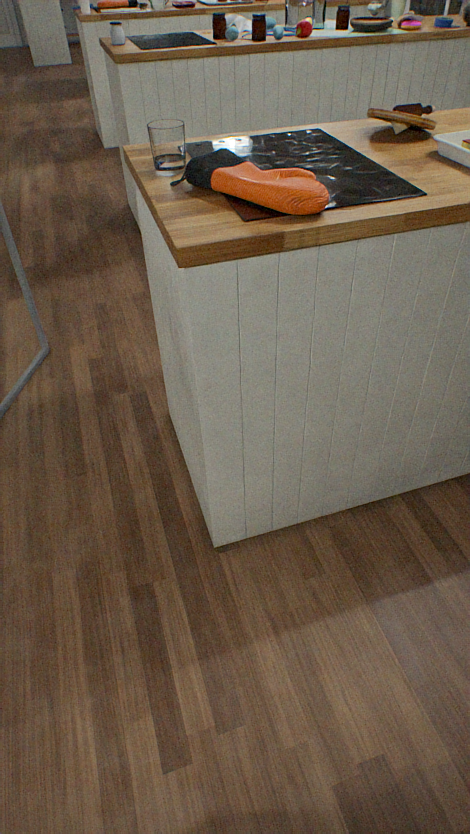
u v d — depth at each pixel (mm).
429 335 1216
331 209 979
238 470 1313
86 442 1829
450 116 1466
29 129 4921
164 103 2606
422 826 1030
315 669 1254
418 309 1151
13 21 8683
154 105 2597
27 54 8341
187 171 1055
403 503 1614
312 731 1157
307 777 1093
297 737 1148
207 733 1156
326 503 1540
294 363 1138
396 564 1459
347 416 1312
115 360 2179
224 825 1036
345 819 1040
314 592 1401
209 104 2674
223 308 989
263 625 1337
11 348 2258
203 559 1481
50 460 1769
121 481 1696
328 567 1456
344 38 2661
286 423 1256
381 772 1098
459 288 1149
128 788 1083
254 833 1026
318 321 1083
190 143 1298
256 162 1178
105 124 4278
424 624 1332
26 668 1264
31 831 1032
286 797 1068
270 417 1225
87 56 3989
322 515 1576
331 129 1384
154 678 1244
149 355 2200
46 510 1614
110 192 3628
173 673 1252
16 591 1415
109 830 1032
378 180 1079
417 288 1113
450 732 1151
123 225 3202
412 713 1180
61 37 7353
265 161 1182
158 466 1741
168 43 2585
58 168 4042
